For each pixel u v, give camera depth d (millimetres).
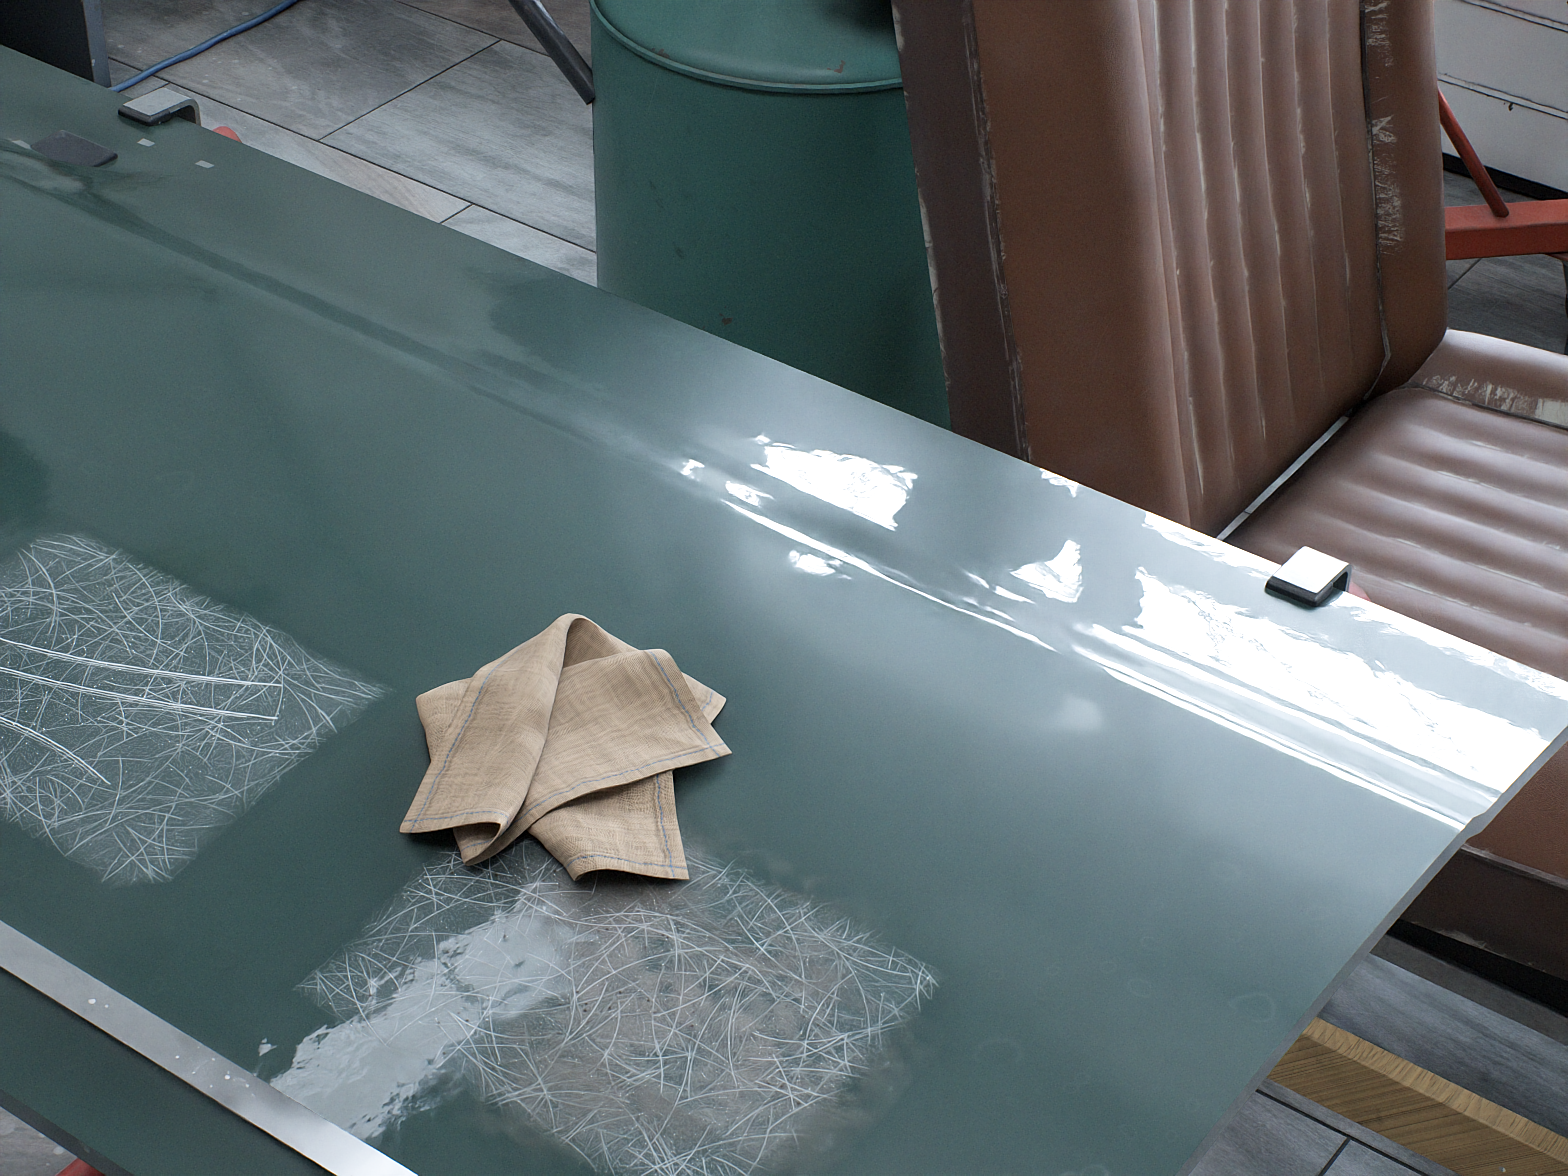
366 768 1258
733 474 1464
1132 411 1923
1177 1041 1132
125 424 1462
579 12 3805
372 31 3751
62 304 1556
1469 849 1870
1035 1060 1125
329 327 1552
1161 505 1963
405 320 1578
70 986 1168
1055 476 1498
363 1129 1112
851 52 2290
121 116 1784
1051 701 1304
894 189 2348
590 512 1414
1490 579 2046
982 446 1519
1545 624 2006
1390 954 2022
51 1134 1132
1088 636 1362
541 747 1238
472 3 3822
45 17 3580
